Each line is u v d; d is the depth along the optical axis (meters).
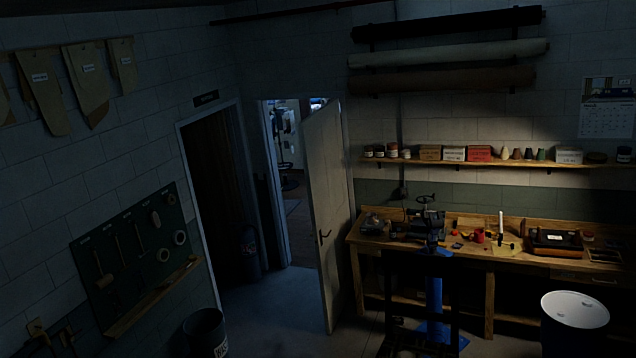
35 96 2.338
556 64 3.054
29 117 2.363
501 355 3.338
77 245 2.637
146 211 3.156
